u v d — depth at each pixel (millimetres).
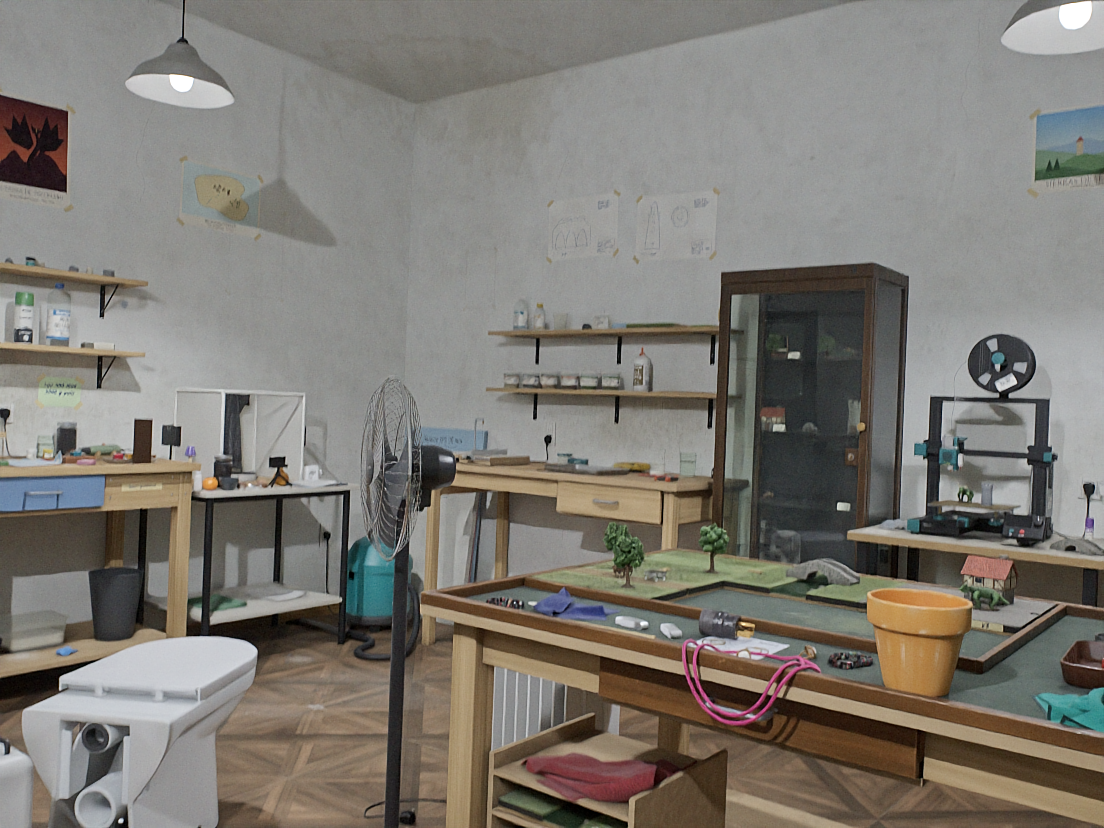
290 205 4860
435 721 3465
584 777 1768
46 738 2205
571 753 1908
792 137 4077
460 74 4987
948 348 3665
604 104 4683
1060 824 2782
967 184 3637
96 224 4097
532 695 2497
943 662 1338
